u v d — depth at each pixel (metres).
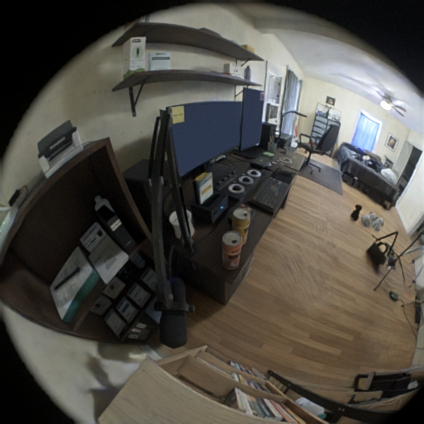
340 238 1.604
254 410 0.207
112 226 0.415
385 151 2.334
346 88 1.681
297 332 0.998
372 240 1.608
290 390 0.423
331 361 0.790
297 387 0.394
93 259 0.481
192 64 0.447
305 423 0.126
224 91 0.824
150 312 0.994
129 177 0.447
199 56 0.417
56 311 0.261
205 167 0.899
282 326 1.038
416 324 0.663
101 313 0.644
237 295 1.204
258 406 0.242
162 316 0.277
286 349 0.917
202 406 0.141
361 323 0.956
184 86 0.553
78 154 0.199
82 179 0.391
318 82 2.092
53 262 0.347
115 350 0.494
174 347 0.248
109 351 0.438
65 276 0.363
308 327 1.016
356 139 2.825
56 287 0.308
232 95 0.923
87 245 0.474
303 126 3.571
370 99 1.400
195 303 1.149
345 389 0.502
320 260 1.413
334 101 2.330
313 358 0.839
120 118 0.410
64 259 0.411
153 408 0.119
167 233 0.635
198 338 0.975
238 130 0.875
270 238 1.571
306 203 1.974
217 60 0.526
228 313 1.110
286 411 0.220
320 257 1.435
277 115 1.873
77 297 0.339
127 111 0.414
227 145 0.869
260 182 0.898
